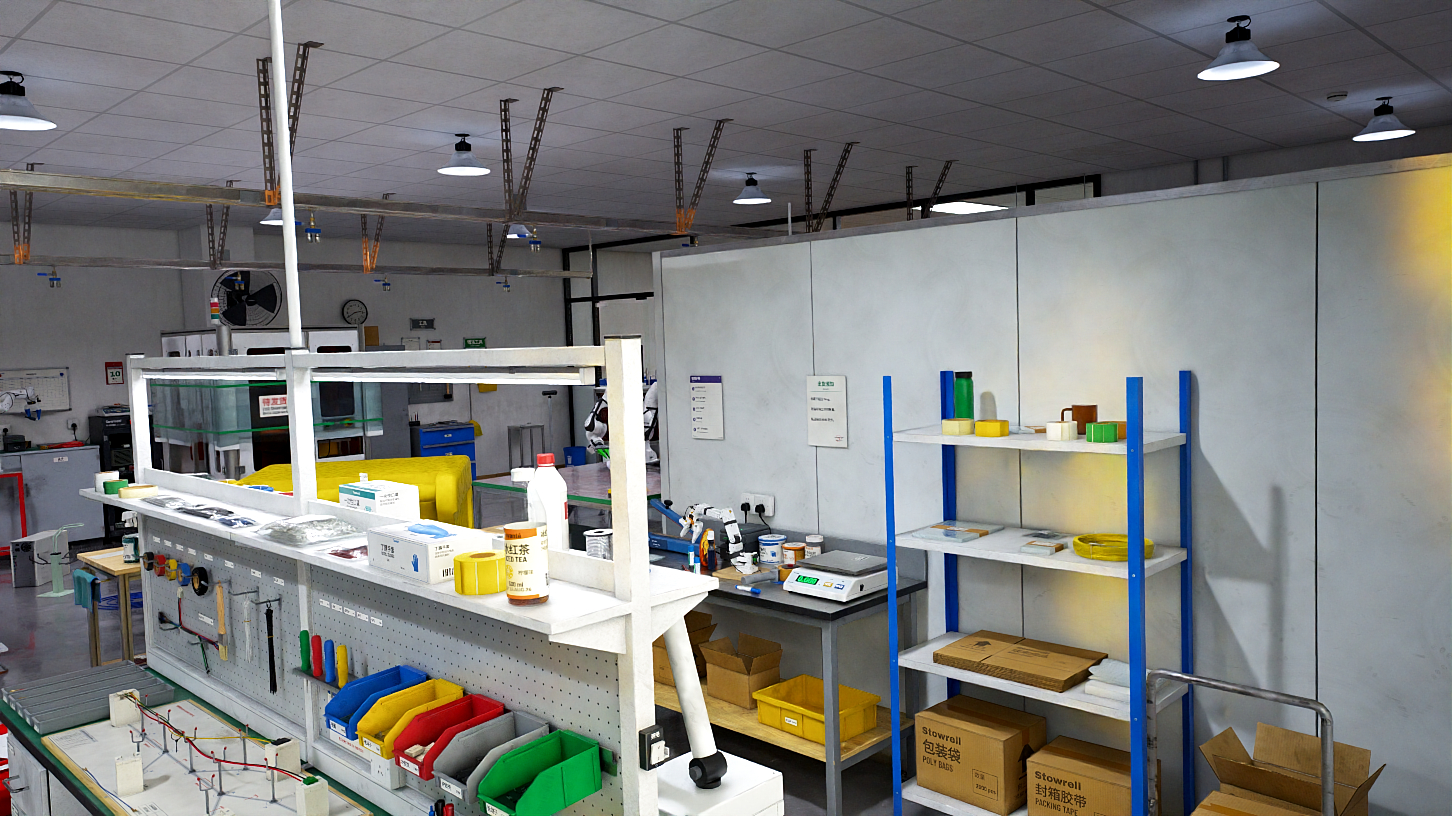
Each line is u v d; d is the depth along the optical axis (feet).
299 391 7.792
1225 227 10.413
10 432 31.362
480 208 17.265
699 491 16.075
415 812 6.824
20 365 31.600
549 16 13.140
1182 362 10.795
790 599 12.444
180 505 8.901
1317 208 9.869
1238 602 10.574
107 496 9.674
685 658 5.996
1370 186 9.525
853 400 13.841
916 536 11.862
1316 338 9.940
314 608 7.858
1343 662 9.948
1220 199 10.429
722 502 15.733
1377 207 9.497
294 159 22.456
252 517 8.153
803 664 14.798
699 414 15.910
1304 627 10.162
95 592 15.965
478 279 42.868
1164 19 14.227
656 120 19.579
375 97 17.112
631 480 5.115
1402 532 9.535
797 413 14.552
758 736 12.865
